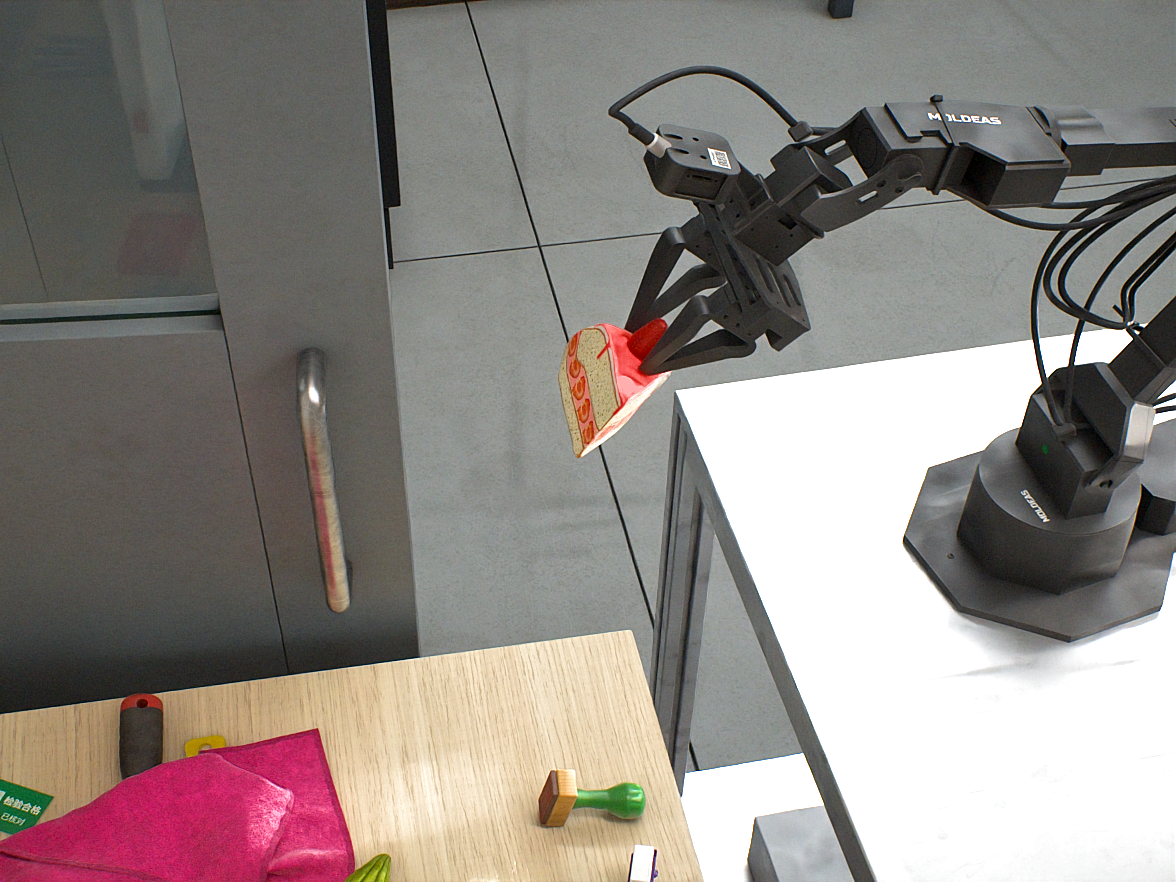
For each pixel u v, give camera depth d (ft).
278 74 3.291
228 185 3.484
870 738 4.193
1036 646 4.389
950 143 3.393
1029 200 3.465
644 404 8.874
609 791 4.130
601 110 10.784
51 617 4.513
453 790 4.232
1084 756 4.149
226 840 4.051
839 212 3.446
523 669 4.495
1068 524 4.338
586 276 9.619
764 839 6.116
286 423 4.016
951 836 3.995
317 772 4.262
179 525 4.267
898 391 5.071
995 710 4.248
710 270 3.786
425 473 8.536
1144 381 4.157
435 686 4.459
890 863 3.945
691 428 4.969
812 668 4.346
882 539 4.655
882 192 3.430
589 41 11.358
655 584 8.006
